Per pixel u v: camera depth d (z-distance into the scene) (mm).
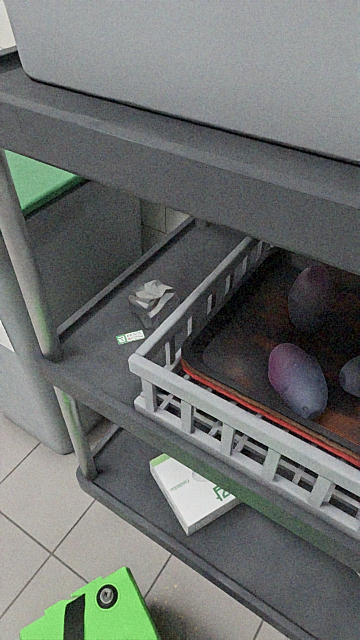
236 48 275
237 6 260
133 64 322
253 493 478
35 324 561
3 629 826
